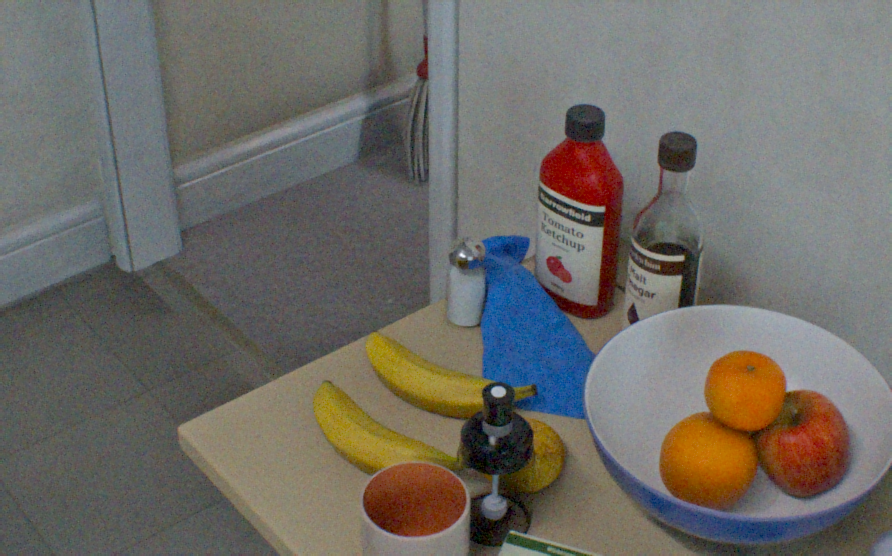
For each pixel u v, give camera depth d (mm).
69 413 2287
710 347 1145
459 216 1621
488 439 1001
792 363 1129
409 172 2864
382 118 2950
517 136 1470
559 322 1251
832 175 1133
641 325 1119
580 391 1186
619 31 1279
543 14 1359
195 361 2402
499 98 1471
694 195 1280
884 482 1098
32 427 2257
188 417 2282
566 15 1331
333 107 2862
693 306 1136
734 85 1186
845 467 1031
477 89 1497
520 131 1462
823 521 953
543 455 1084
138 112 2459
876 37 1042
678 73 1237
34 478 2158
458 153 1573
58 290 2573
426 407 1163
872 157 1090
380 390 1196
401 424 1160
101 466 2183
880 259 1123
